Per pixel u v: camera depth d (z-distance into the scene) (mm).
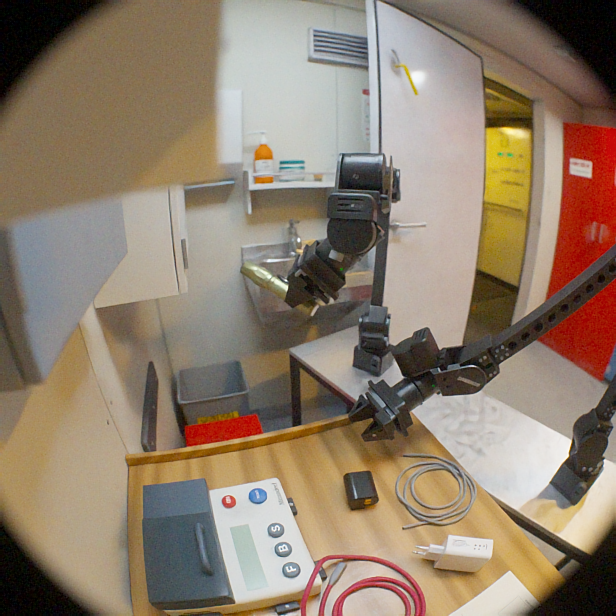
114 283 502
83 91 68
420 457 542
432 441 577
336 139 1302
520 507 476
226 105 991
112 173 83
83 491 295
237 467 531
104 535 299
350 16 1059
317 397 1800
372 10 837
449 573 319
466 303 1795
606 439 388
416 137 1160
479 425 722
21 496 166
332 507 455
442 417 765
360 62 1142
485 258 3875
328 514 443
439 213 1386
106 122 76
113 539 320
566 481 466
